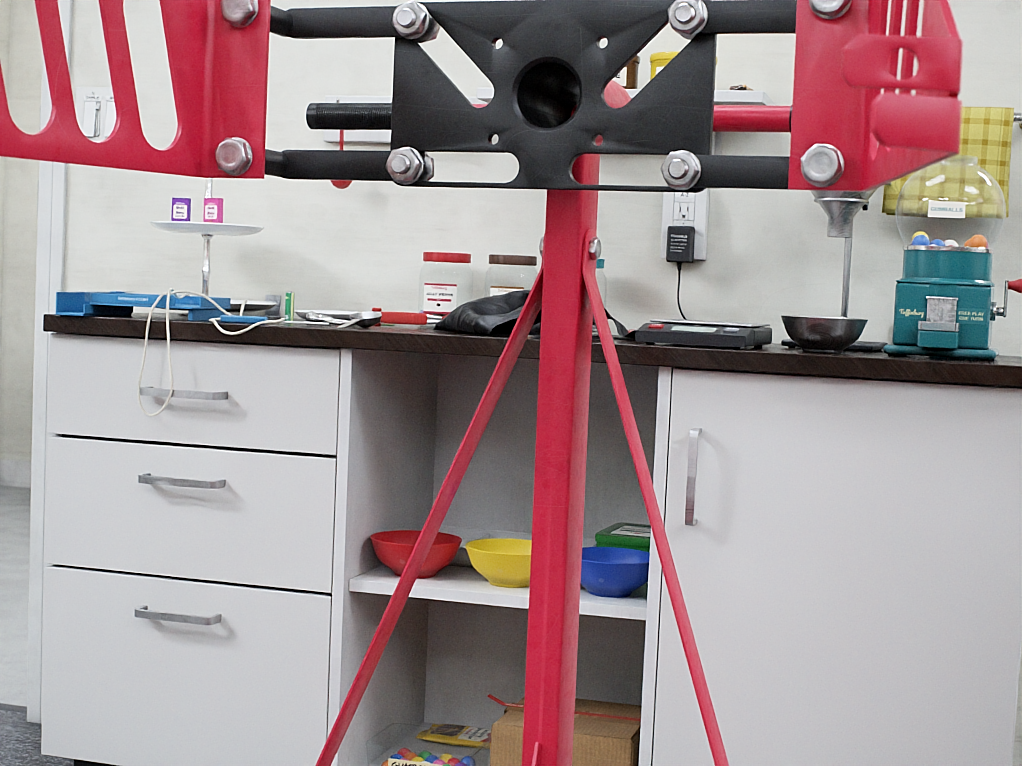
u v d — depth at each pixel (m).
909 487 2.187
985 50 2.529
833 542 2.219
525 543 2.521
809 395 2.218
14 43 6.206
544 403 1.916
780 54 2.618
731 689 2.269
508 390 2.767
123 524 2.520
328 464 2.419
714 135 2.638
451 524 2.808
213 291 2.918
